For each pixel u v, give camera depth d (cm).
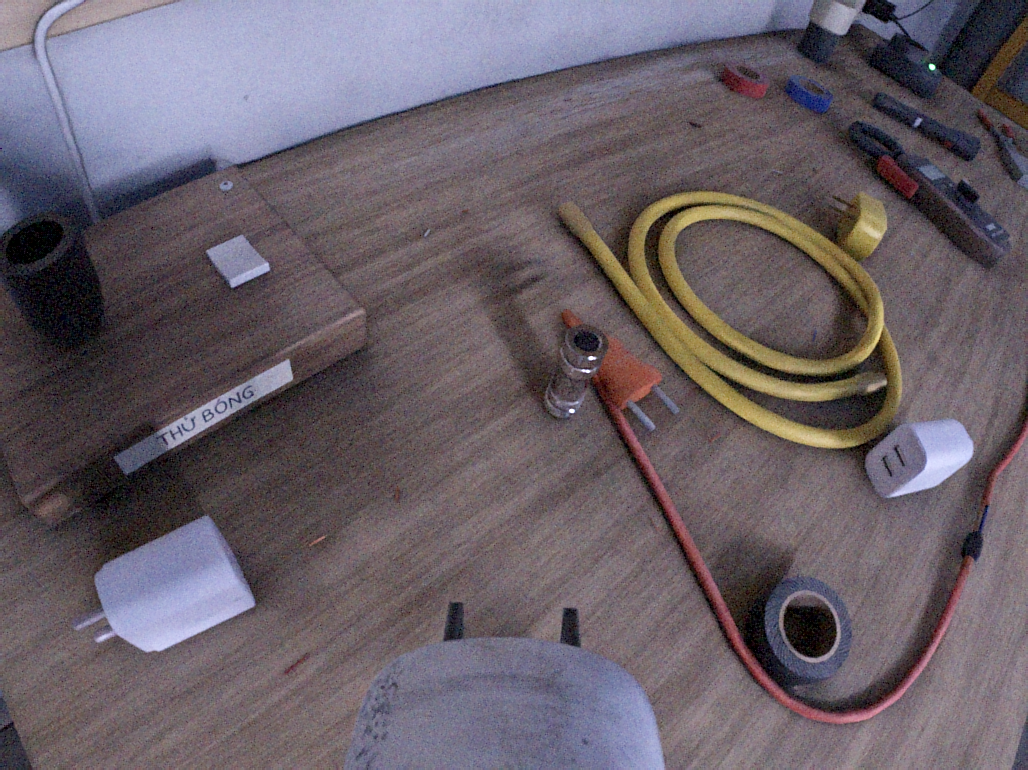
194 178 37.1
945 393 37.2
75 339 23.9
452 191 40.0
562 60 54.2
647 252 39.6
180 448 25.7
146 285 27.5
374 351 31.2
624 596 25.6
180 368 25.1
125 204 34.4
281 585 23.5
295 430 27.7
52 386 23.3
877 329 36.9
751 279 40.0
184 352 25.6
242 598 20.8
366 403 29.3
